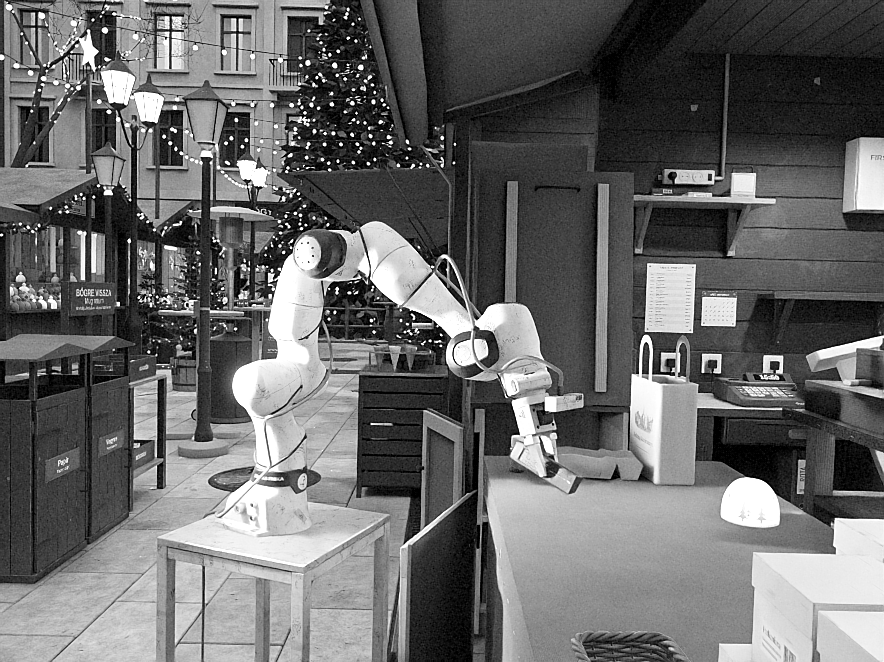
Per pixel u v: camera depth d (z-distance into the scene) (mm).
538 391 1331
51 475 3250
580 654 705
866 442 1404
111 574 3266
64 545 3386
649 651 753
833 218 3135
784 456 2904
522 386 1274
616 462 1582
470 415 2695
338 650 2629
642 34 2680
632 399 1733
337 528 1664
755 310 3153
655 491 1518
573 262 2701
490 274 2696
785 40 2919
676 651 718
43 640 2647
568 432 3118
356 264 1502
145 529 3889
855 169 3040
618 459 1579
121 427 3961
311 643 2675
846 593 593
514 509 1364
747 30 2822
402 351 4729
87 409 3609
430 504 3045
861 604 573
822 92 3109
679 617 918
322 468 5318
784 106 3111
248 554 1487
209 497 4506
